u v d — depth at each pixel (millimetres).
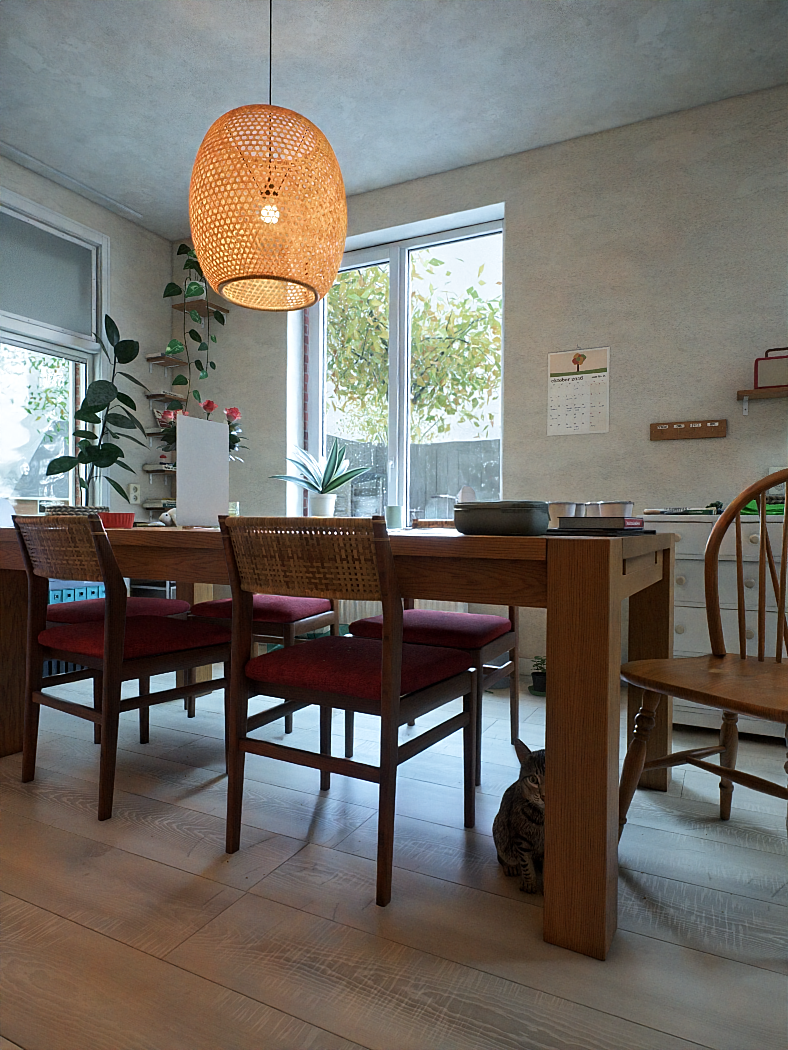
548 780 1218
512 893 1386
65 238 3786
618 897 1374
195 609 2575
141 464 4276
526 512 1327
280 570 1431
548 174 3302
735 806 1820
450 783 1966
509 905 1342
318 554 1369
